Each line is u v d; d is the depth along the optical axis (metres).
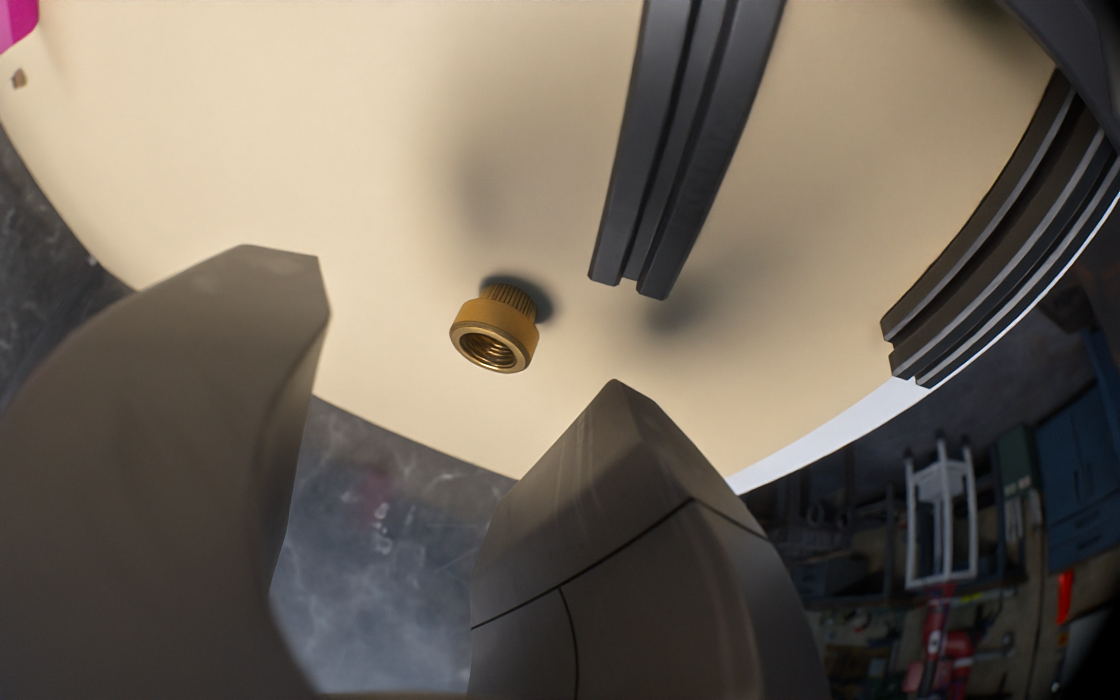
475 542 0.343
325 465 0.387
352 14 0.073
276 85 0.097
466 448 0.348
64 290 0.513
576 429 0.088
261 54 0.088
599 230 0.078
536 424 0.233
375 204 0.126
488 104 0.084
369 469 0.387
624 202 0.069
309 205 0.140
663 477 0.052
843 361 0.100
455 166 0.102
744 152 0.069
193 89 0.107
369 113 0.097
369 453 0.398
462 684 0.255
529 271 0.126
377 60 0.082
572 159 0.088
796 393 0.122
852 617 1.457
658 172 0.065
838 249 0.074
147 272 0.375
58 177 0.283
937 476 1.056
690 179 0.060
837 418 0.127
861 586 1.731
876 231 0.066
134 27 0.085
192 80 0.103
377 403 0.339
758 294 0.096
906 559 1.512
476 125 0.090
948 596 0.661
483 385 0.213
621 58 0.065
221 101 0.108
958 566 0.860
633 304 0.120
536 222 0.108
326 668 0.253
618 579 0.051
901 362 0.068
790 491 1.149
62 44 0.097
